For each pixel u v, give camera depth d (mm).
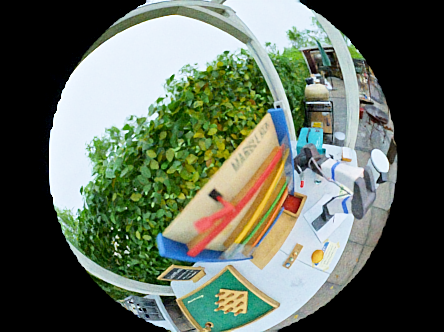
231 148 823
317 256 206
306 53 2563
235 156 237
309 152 356
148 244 407
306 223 393
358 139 720
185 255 152
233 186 251
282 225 465
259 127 273
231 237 280
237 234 276
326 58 1167
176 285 376
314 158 337
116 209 293
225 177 230
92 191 209
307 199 483
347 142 410
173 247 151
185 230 191
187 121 465
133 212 363
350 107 250
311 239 311
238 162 246
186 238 195
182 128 747
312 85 988
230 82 639
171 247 147
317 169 302
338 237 198
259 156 294
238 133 699
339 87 1800
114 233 389
